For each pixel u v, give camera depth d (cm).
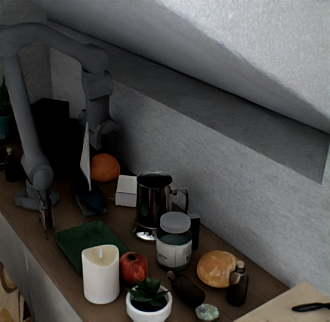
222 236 123.0
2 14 169.3
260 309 86.7
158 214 117.2
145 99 137.3
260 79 81.0
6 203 134.1
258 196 108.5
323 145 109.7
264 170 105.0
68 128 150.3
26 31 112.7
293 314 85.7
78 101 174.1
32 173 125.9
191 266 112.3
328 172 91.0
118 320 96.4
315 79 79.4
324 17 74.9
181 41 82.5
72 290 103.8
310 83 79.0
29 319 109.3
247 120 122.0
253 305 101.3
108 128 140.5
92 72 123.9
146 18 75.9
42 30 115.3
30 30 113.3
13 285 113.9
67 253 110.4
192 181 128.0
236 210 116.0
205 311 97.5
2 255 166.1
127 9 76.2
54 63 183.7
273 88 84.2
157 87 143.3
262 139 111.7
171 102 132.1
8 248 156.2
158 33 86.9
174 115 127.6
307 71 77.4
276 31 69.7
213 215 124.0
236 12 63.9
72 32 207.0
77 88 172.2
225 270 104.0
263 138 112.3
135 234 120.8
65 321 117.1
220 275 103.6
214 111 127.0
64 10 137.1
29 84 185.2
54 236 121.1
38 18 177.5
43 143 142.3
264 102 117.6
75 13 129.4
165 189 115.2
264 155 104.2
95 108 132.4
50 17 210.6
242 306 101.0
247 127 117.9
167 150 134.3
